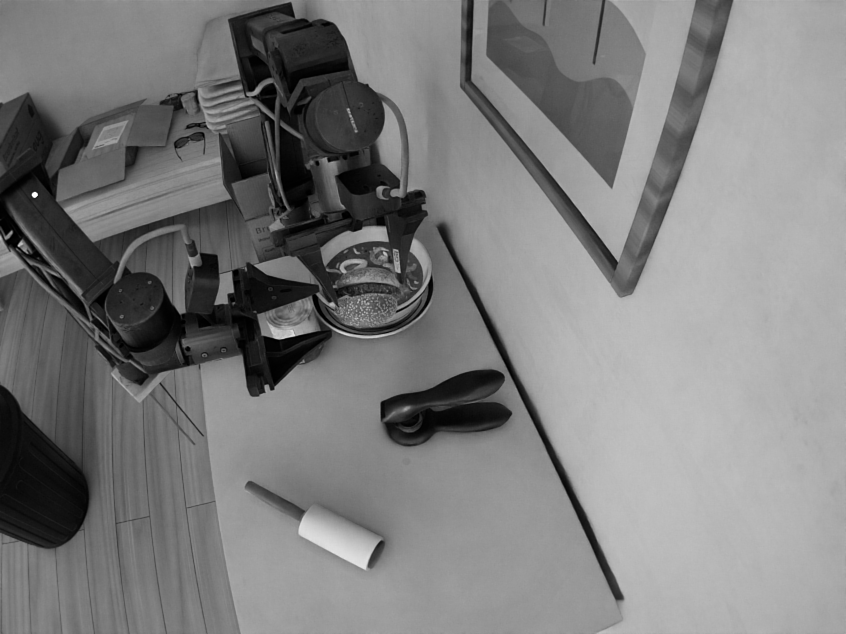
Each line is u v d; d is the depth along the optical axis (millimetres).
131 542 1525
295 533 665
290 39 439
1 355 2000
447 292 911
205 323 508
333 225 514
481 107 627
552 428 735
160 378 807
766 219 273
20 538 1328
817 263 241
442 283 924
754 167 270
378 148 1486
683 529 443
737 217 299
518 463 720
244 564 636
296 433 756
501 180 677
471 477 710
